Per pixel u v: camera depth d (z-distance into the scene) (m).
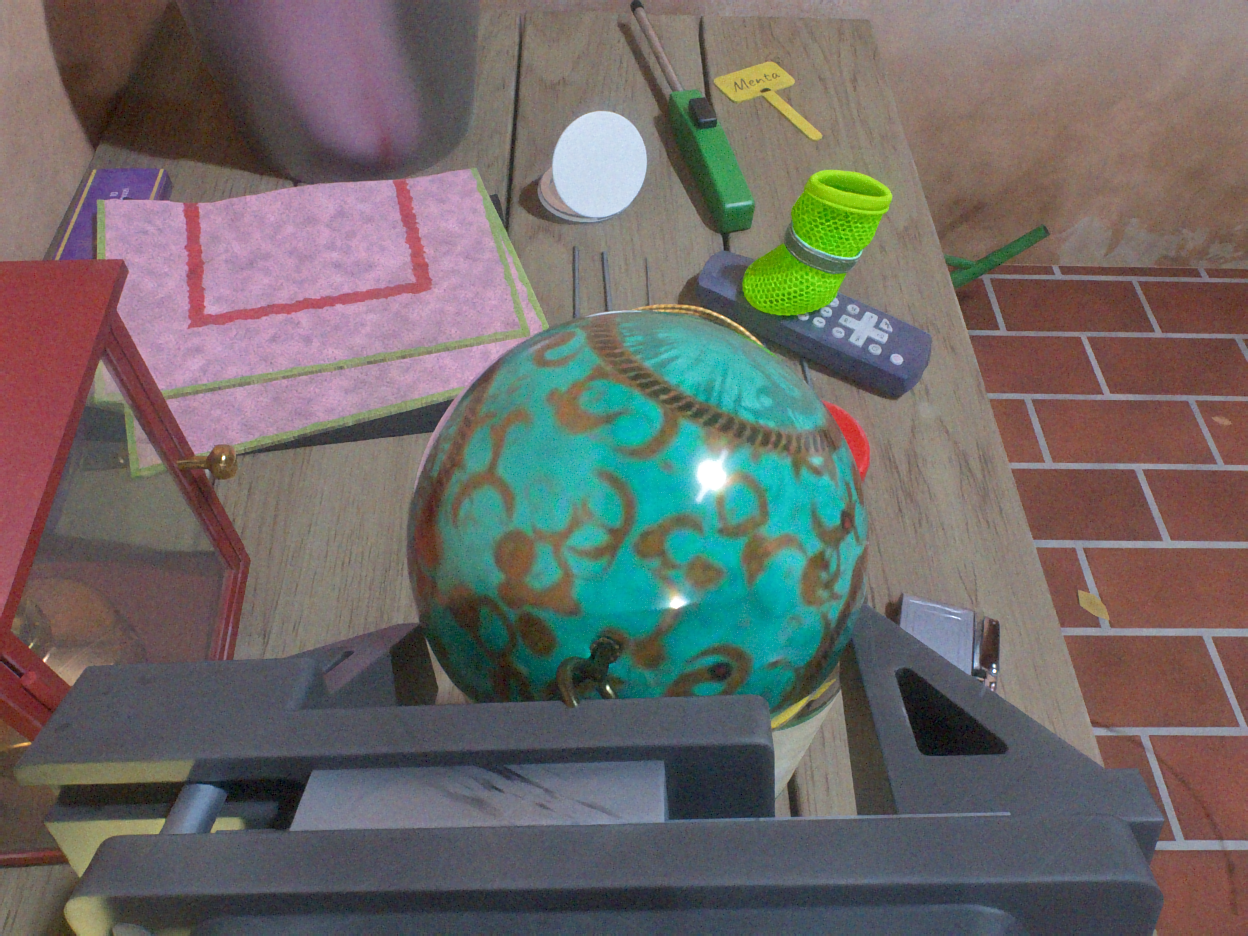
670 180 0.706
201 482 0.435
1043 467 1.518
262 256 0.633
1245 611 1.375
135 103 0.741
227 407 0.563
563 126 0.741
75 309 0.324
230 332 0.592
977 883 0.087
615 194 0.666
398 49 0.609
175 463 0.406
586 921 0.091
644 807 0.100
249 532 0.519
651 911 0.091
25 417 0.295
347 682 0.131
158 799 0.117
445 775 0.106
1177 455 1.538
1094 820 0.091
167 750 0.110
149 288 0.602
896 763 0.129
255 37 0.586
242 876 0.094
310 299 0.611
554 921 0.091
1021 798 0.122
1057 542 1.436
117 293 0.340
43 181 0.655
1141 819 0.118
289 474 0.542
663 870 0.090
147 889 0.094
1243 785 1.227
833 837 0.092
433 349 0.589
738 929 0.089
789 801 0.460
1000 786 0.124
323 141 0.652
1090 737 0.466
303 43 0.585
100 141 0.714
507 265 0.635
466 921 0.092
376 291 0.617
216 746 0.109
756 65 0.794
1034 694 0.478
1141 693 1.296
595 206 0.664
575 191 0.654
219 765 0.109
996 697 0.138
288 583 0.502
